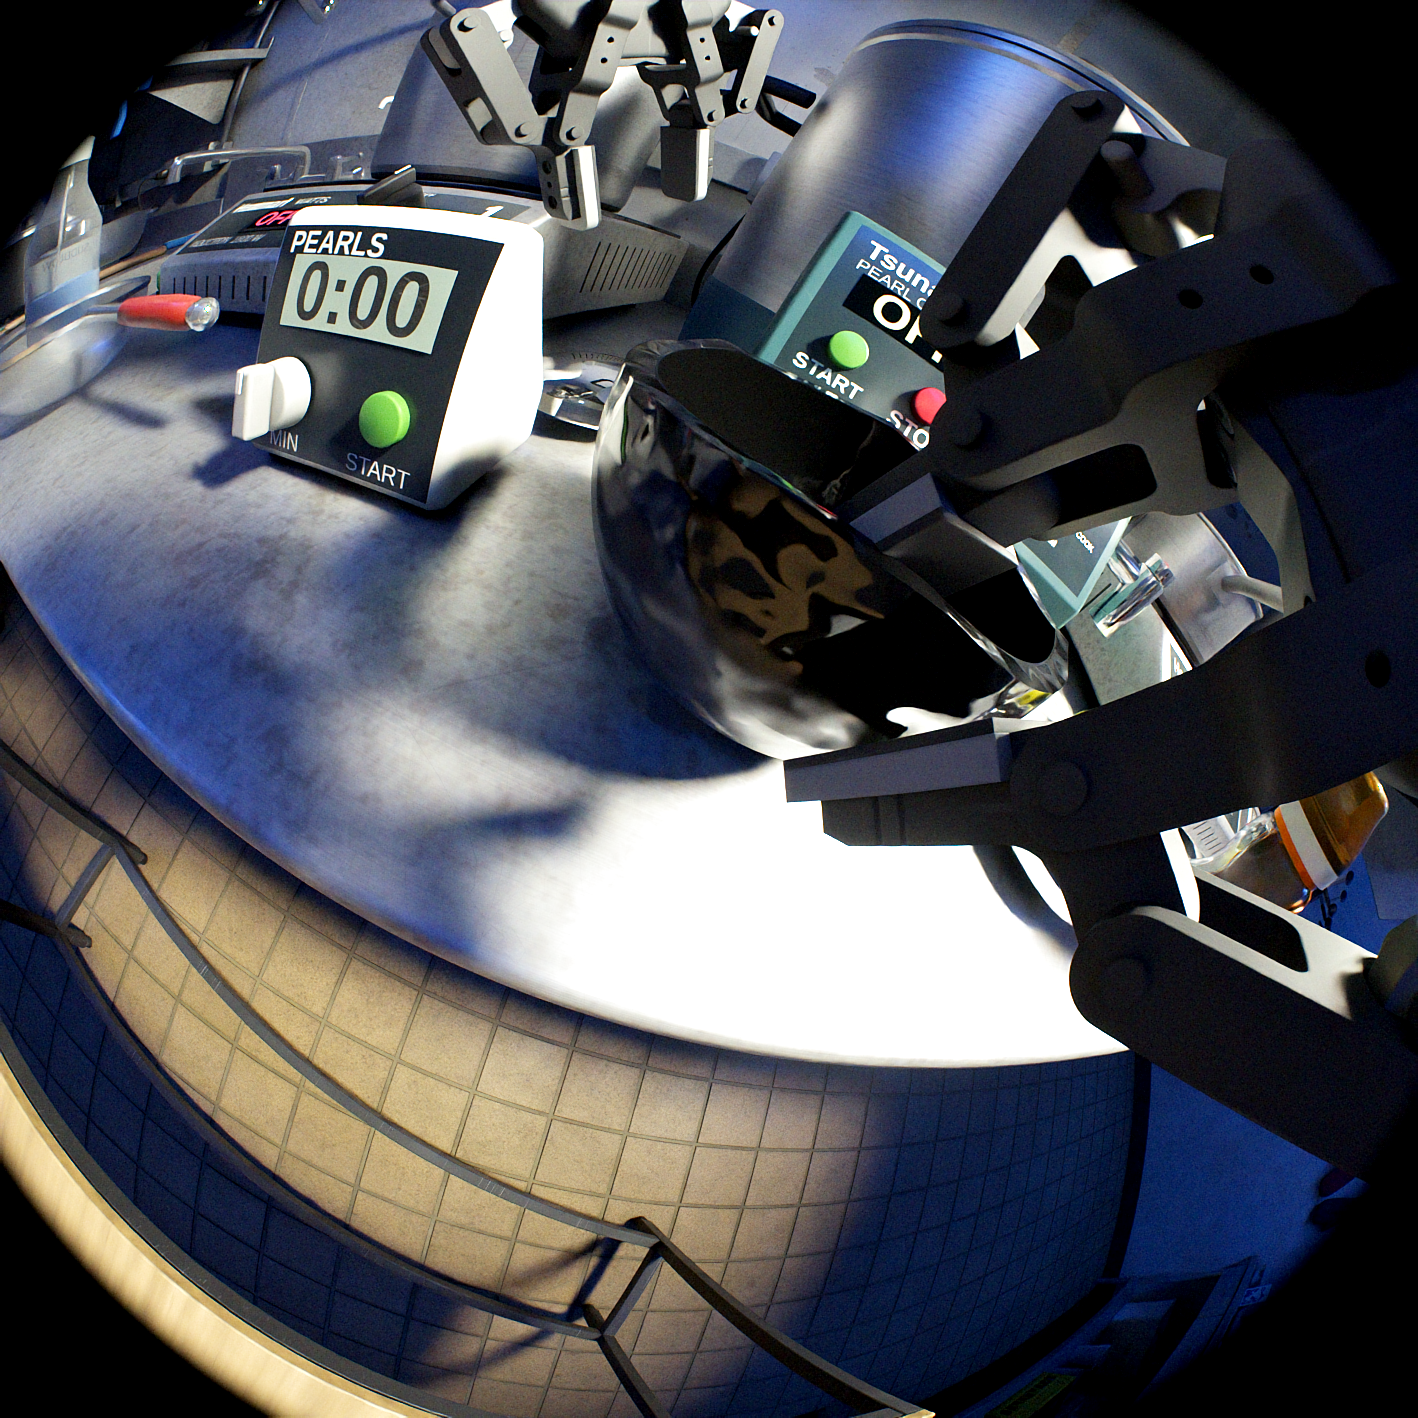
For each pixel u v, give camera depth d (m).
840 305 0.145
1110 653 0.296
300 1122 0.421
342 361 0.089
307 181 0.256
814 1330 0.412
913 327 0.146
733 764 0.129
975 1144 0.861
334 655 0.095
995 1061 0.107
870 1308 0.467
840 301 0.144
